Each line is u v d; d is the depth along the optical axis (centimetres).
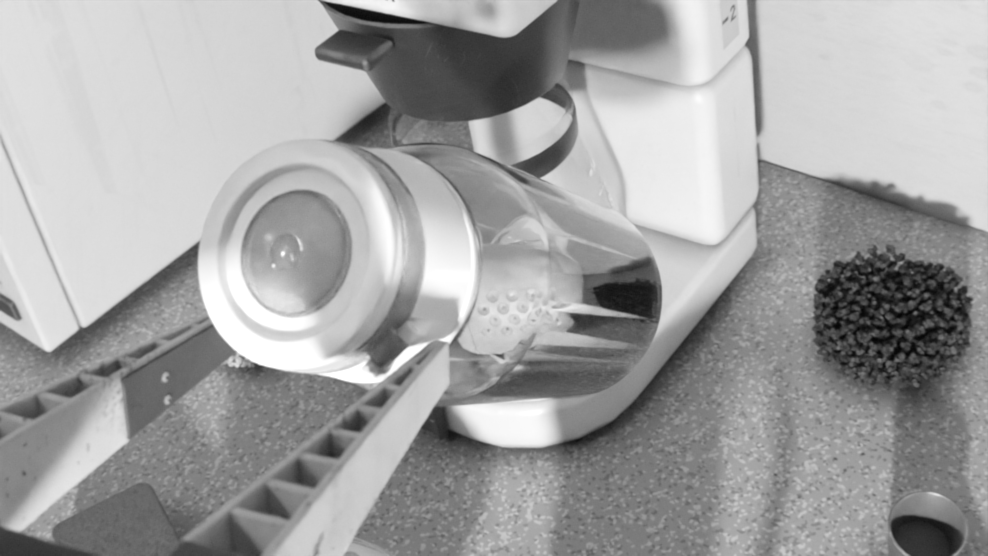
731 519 74.5
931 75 85.6
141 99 92.0
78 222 91.1
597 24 79.5
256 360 35.6
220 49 96.0
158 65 92.2
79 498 83.5
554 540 75.4
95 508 78.1
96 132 90.0
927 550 69.9
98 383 33.3
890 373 79.1
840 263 83.5
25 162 86.3
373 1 65.1
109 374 34.7
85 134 89.3
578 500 77.4
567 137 75.6
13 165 86.0
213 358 37.7
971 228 90.5
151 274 97.6
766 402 80.9
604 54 80.6
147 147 93.8
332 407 86.5
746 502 75.3
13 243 87.6
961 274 86.7
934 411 78.0
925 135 88.7
